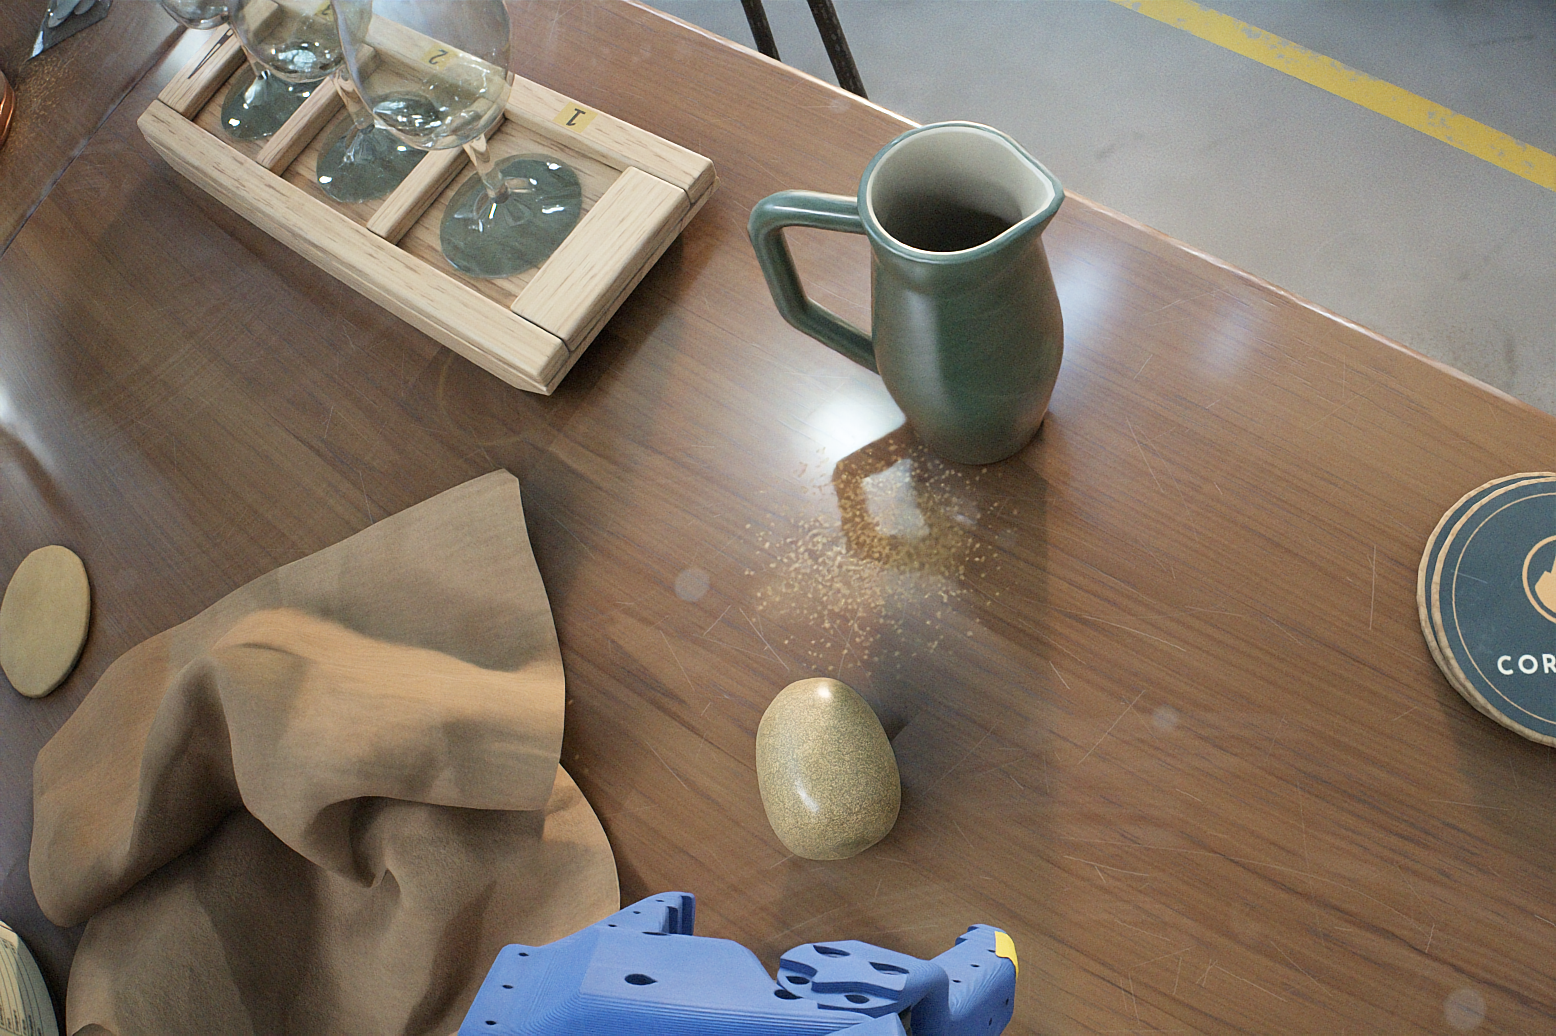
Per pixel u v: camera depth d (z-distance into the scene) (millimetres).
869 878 377
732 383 458
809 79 531
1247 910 380
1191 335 479
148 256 470
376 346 456
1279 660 420
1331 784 401
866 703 370
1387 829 395
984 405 402
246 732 308
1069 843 387
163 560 403
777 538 430
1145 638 421
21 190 487
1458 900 385
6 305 452
